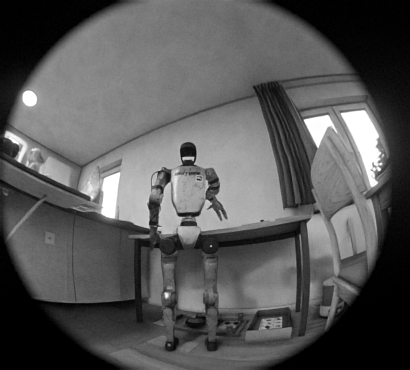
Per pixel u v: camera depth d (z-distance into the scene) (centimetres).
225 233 104.2
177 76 181.2
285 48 131.2
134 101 212.5
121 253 160.4
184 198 100.4
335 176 32.2
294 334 63.0
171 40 134.9
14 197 73.9
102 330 75.6
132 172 259.1
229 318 112.5
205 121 227.4
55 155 296.3
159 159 241.0
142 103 217.6
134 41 129.9
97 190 101.9
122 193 254.2
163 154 240.8
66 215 116.8
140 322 106.4
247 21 109.1
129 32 118.0
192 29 123.2
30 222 83.9
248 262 145.7
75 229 121.8
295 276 120.6
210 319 75.8
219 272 154.1
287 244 135.1
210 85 194.8
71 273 104.7
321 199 48.1
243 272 144.2
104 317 101.4
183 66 168.1
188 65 167.0
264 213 155.2
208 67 169.7
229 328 85.4
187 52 150.5
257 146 181.2
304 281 73.0
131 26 111.5
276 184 158.6
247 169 178.0
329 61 126.2
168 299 79.7
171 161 229.3
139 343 69.6
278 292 122.0
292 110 153.0
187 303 154.6
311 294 105.9
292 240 134.2
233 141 197.1
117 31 113.2
